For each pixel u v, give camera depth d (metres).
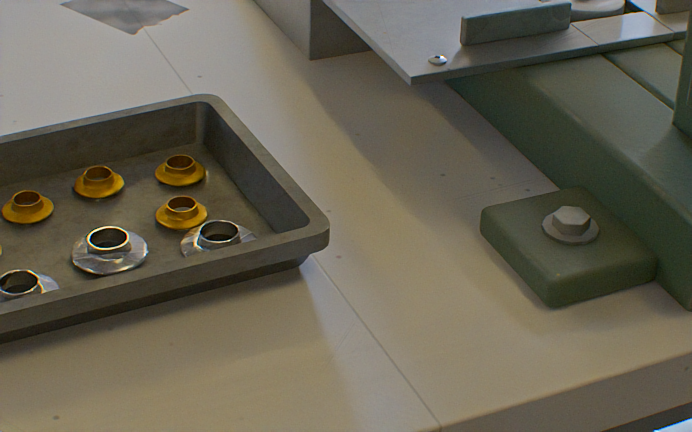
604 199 0.473
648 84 0.505
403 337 0.425
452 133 0.536
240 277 0.441
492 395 0.403
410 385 0.405
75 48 0.590
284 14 0.601
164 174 0.491
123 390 0.398
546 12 0.524
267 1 0.619
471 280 0.452
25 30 0.604
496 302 0.442
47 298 0.405
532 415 0.406
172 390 0.399
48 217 0.471
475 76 0.544
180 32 0.606
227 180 0.496
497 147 0.528
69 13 0.621
